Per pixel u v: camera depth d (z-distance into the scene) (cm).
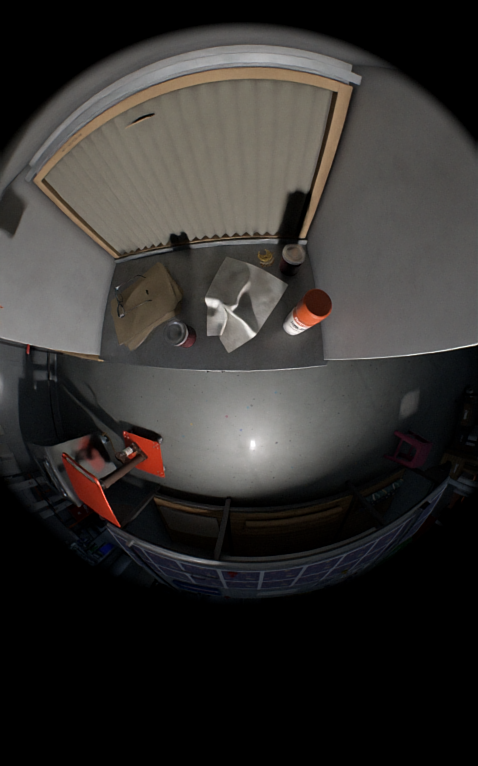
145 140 19.1
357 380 124.4
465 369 95.4
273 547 52.5
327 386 126.0
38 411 83.2
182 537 59.9
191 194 40.0
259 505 94.4
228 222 51.3
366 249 24.8
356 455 102.3
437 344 10.4
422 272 12.6
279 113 16.4
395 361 124.0
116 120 10.6
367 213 21.7
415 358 121.0
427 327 12.4
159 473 100.1
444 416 86.5
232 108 15.6
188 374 136.1
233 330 52.5
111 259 60.0
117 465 107.7
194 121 17.7
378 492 61.6
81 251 41.3
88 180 23.1
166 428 123.2
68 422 120.1
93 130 9.6
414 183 8.9
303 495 94.6
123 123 12.5
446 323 9.1
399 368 121.4
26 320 19.5
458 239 5.6
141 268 61.6
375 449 100.3
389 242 18.2
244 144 25.0
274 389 129.1
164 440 119.7
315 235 49.1
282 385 129.5
